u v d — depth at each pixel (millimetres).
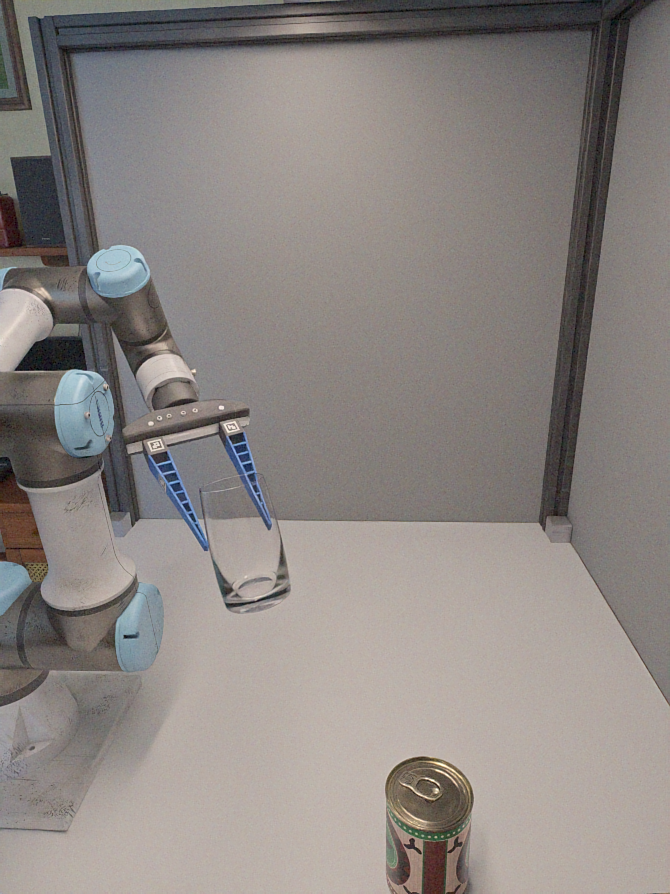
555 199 982
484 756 675
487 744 690
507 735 701
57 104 954
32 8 1794
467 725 716
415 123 957
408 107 950
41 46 920
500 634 872
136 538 1167
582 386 1047
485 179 978
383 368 1100
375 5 872
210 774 661
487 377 1093
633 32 847
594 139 913
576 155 957
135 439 644
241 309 1079
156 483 1214
